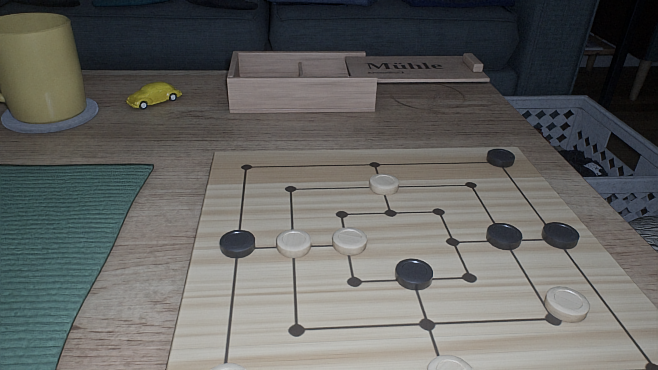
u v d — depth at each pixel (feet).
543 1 3.727
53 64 1.714
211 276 1.125
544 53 3.909
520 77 4.054
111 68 3.785
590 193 1.531
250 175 1.494
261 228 1.277
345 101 1.969
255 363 0.933
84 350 0.998
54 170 1.534
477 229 1.297
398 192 1.435
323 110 1.981
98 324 1.054
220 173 1.499
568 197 1.509
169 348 1.006
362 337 0.990
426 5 3.828
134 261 1.221
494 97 2.159
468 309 1.060
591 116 3.933
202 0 3.724
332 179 1.486
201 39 3.686
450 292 1.101
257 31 3.752
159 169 1.587
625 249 1.308
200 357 0.941
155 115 1.923
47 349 0.977
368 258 1.190
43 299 1.087
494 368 0.937
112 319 1.066
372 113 1.990
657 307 1.137
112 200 1.407
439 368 0.904
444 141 1.800
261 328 1.003
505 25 3.851
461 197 1.422
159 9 3.698
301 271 1.146
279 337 0.985
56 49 1.705
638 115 5.838
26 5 3.650
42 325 1.027
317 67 2.204
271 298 1.072
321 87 1.931
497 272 1.160
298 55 2.170
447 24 3.810
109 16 3.595
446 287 1.114
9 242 1.251
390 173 1.524
